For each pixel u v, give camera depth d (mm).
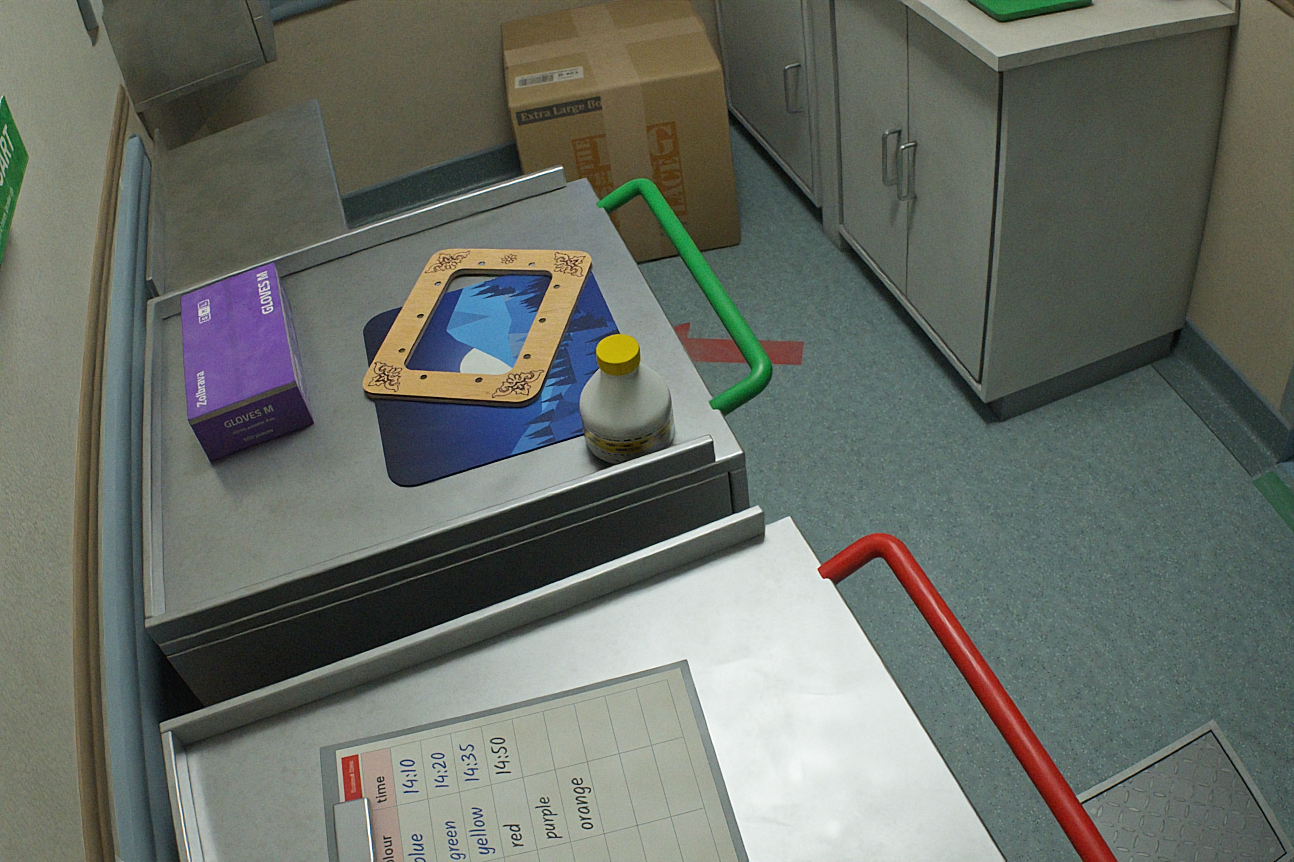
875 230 2564
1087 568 2070
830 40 2407
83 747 875
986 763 1824
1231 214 2076
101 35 1786
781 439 2421
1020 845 1705
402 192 3236
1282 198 1892
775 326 2679
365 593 1060
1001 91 1830
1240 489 2135
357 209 3221
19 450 972
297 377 1194
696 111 2627
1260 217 1983
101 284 1417
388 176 3188
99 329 1349
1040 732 1846
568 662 953
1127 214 2077
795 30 2584
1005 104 1814
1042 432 2330
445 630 956
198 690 1077
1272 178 1901
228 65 1981
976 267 2144
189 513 1139
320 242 1407
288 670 1098
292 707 949
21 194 1165
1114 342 2324
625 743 886
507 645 973
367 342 1291
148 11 1847
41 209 1235
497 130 3210
